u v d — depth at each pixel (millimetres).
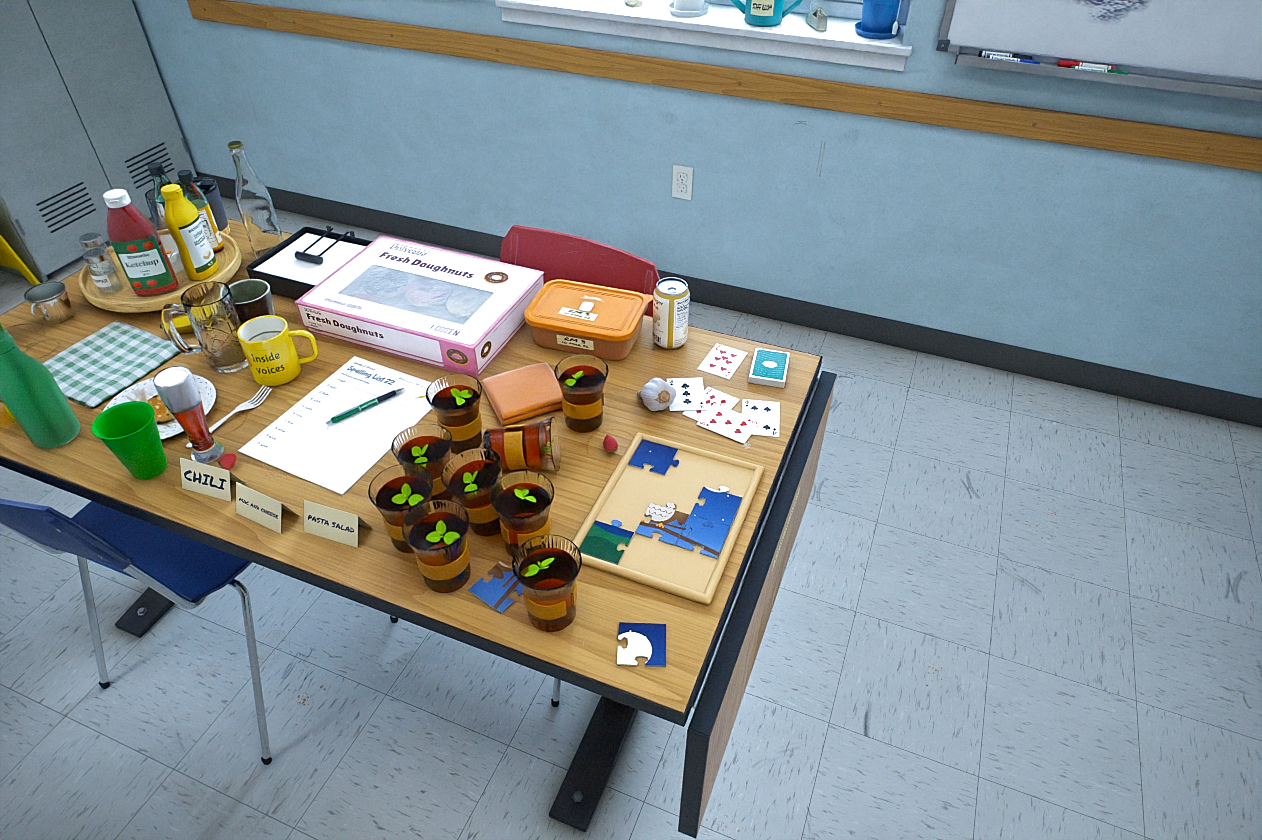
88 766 1669
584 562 1127
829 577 2027
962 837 1563
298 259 1672
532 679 1817
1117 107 2079
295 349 1434
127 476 1262
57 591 1998
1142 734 1718
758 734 1719
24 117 2831
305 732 1724
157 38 3172
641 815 1595
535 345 1517
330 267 1648
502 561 1136
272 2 2866
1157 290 2317
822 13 2376
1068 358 2540
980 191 2336
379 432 1334
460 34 2644
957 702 1774
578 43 2526
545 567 1006
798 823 1583
